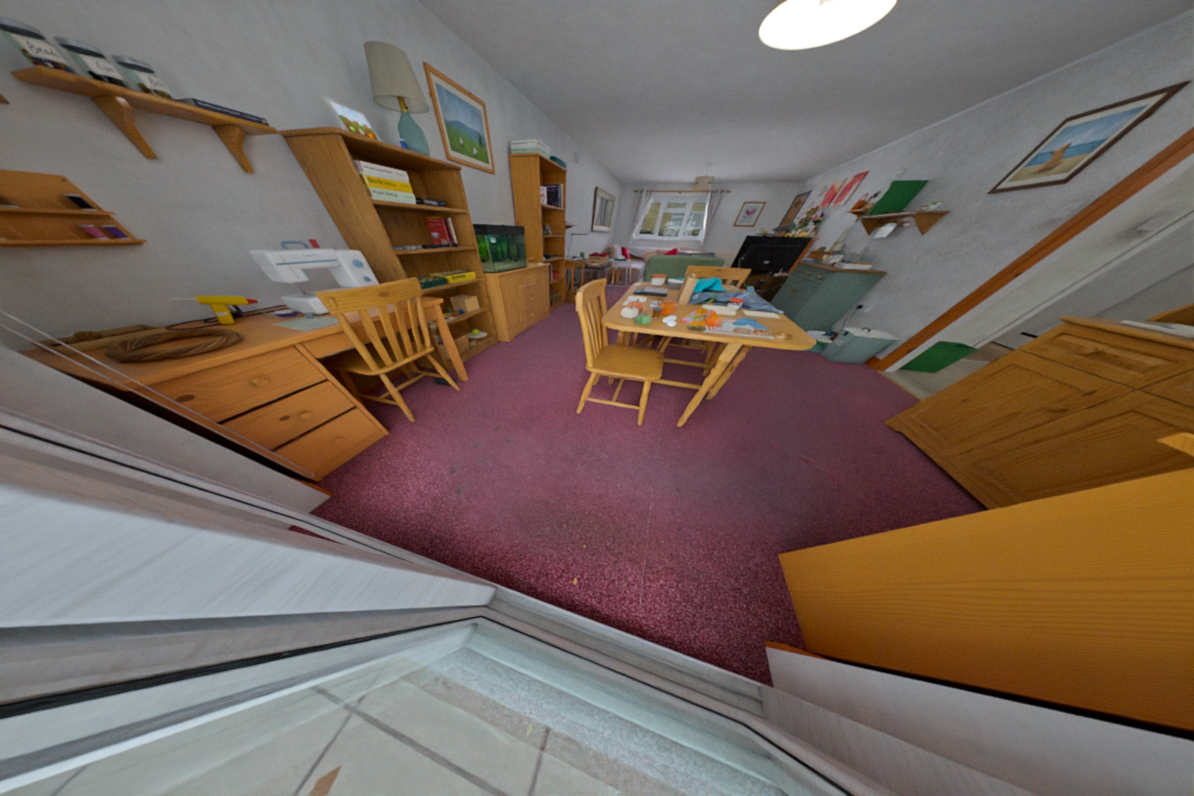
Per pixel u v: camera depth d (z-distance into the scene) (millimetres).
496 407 1595
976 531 465
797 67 1728
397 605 306
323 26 1051
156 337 770
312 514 975
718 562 871
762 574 843
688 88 2016
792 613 758
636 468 1210
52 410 479
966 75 1754
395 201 1245
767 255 3751
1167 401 767
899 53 1570
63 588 97
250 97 943
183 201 884
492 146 2056
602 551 891
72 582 99
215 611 143
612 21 1403
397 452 1254
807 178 4841
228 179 954
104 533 102
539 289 2788
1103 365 893
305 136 1005
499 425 1449
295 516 816
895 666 510
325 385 1009
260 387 833
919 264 2141
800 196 5025
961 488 1164
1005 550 426
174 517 120
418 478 1128
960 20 1326
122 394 730
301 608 191
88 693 106
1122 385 846
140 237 834
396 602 302
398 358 1256
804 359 2369
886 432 1492
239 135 888
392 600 294
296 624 196
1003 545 430
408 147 1329
